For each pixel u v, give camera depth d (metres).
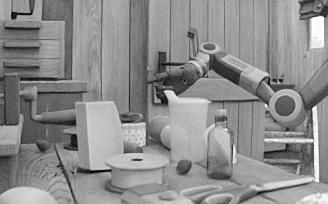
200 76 1.005
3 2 1.471
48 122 0.573
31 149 0.700
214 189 0.442
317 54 4.012
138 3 1.700
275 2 4.703
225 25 1.763
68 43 1.593
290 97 0.868
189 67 0.983
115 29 1.669
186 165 0.526
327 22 2.750
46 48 0.854
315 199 0.307
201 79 1.667
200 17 1.664
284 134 2.604
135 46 1.711
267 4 4.835
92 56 1.638
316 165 2.201
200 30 1.668
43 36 0.849
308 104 0.856
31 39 0.840
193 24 1.641
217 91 1.733
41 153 0.665
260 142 1.983
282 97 0.879
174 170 0.562
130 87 1.717
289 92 0.875
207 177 0.522
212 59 1.043
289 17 4.451
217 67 1.027
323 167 2.831
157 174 0.457
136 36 1.709
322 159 2.843
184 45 1.618
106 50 1.661
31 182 0.474
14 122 0.521
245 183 0.487
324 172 2.818
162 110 1.570
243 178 0.512
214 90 1.721
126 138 0.742
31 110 0.564
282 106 0.874
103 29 1.648
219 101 1.770
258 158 1.983
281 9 4.593
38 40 0.846
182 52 1.614
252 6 1.875
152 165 0.446
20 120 0.595
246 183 0.487
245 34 1.853
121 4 1.670
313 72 4.087
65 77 1.600
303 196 0.424
